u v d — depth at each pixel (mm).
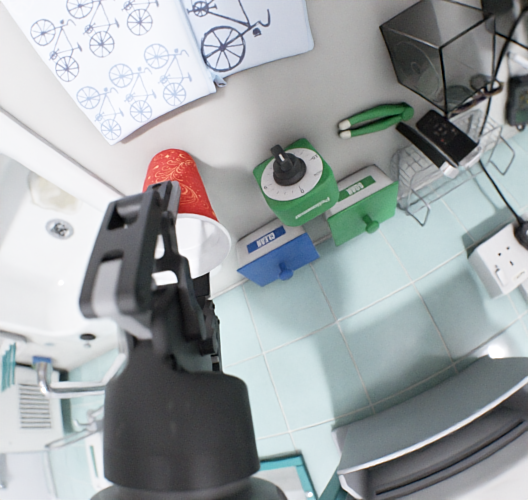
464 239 314
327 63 166
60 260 410
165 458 58
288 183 210
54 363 595
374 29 139
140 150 189
